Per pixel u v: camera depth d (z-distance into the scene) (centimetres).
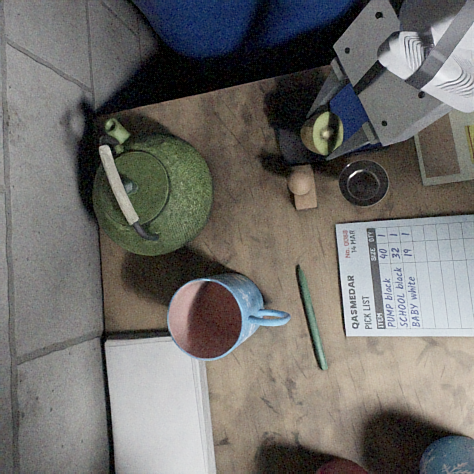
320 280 60.3
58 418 57.2
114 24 89.8
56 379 57.9
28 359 53.7
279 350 60.8
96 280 70.0
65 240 64.1
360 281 58.1
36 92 62.8
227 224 65.3
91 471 61.9
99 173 60.5
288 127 63.9
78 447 60.0
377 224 58.4
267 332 61.6
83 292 66.3
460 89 33.1
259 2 68.5
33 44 63.8
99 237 72.7
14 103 58.1
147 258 68.5
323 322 59.5
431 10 33.5
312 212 61.7
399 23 38.8
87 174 72.1
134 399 64.1
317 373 59.0
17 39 60.6
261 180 64.5
